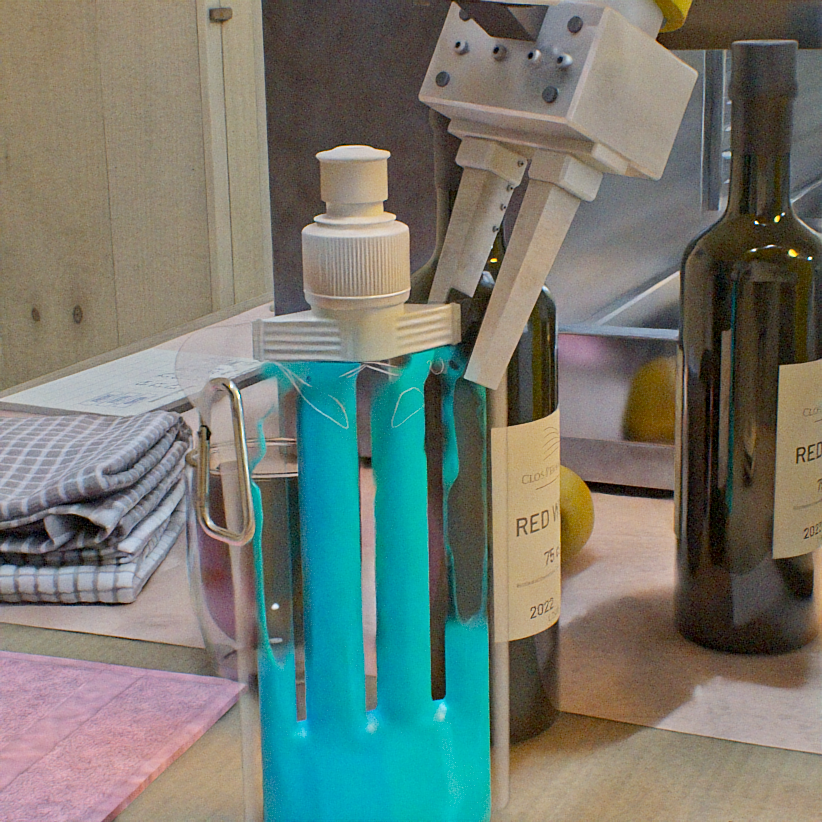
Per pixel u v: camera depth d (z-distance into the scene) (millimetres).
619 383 1098
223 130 3264
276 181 1161
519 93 626
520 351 717
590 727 783
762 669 842
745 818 699
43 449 1009
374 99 1118
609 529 1053
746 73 809
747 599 849
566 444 1123
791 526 841
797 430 829
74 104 3331
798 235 818
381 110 1118
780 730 776
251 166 3377
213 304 3316
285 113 1146
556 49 619
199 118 3229
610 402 1103
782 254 809
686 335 840
